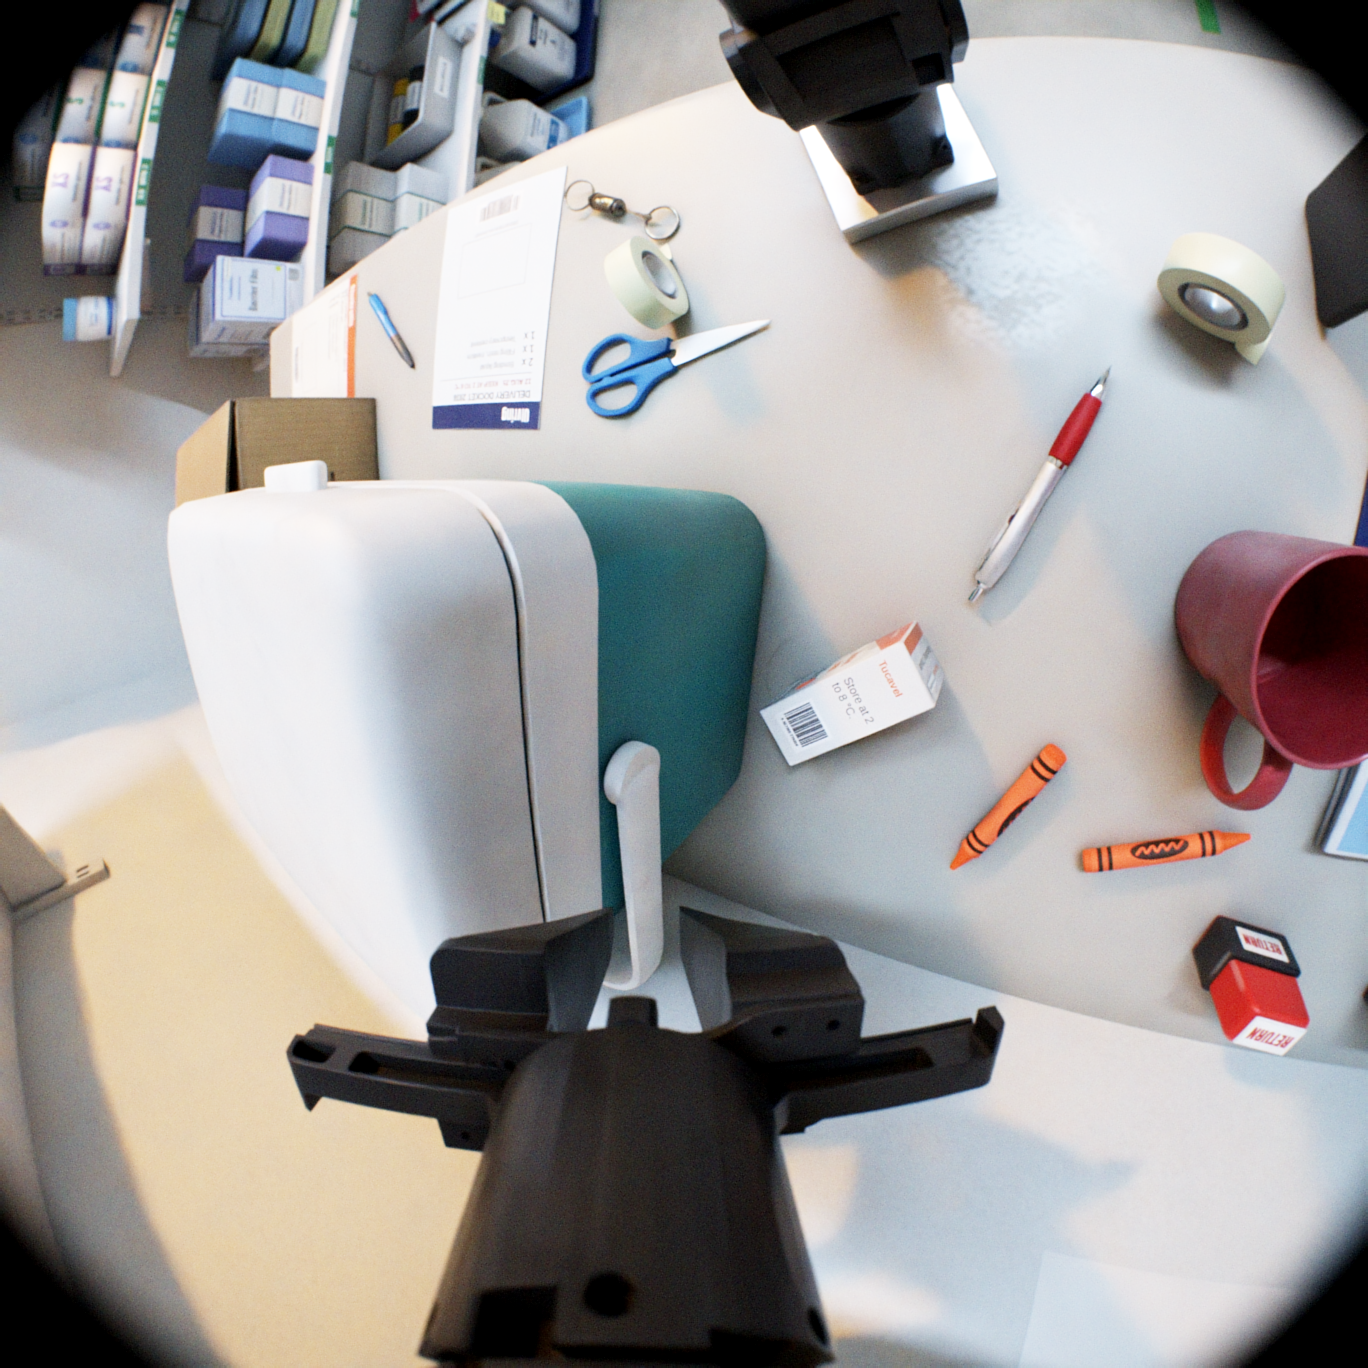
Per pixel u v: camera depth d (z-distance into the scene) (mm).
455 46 667
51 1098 147
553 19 864
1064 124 148
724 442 305
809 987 106
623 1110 67
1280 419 149
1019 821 280
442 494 143
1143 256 158
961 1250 163
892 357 241
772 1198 58
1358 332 109
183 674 854
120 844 382
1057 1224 162
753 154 230
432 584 126
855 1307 145
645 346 301
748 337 275
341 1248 149
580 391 344
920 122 146
